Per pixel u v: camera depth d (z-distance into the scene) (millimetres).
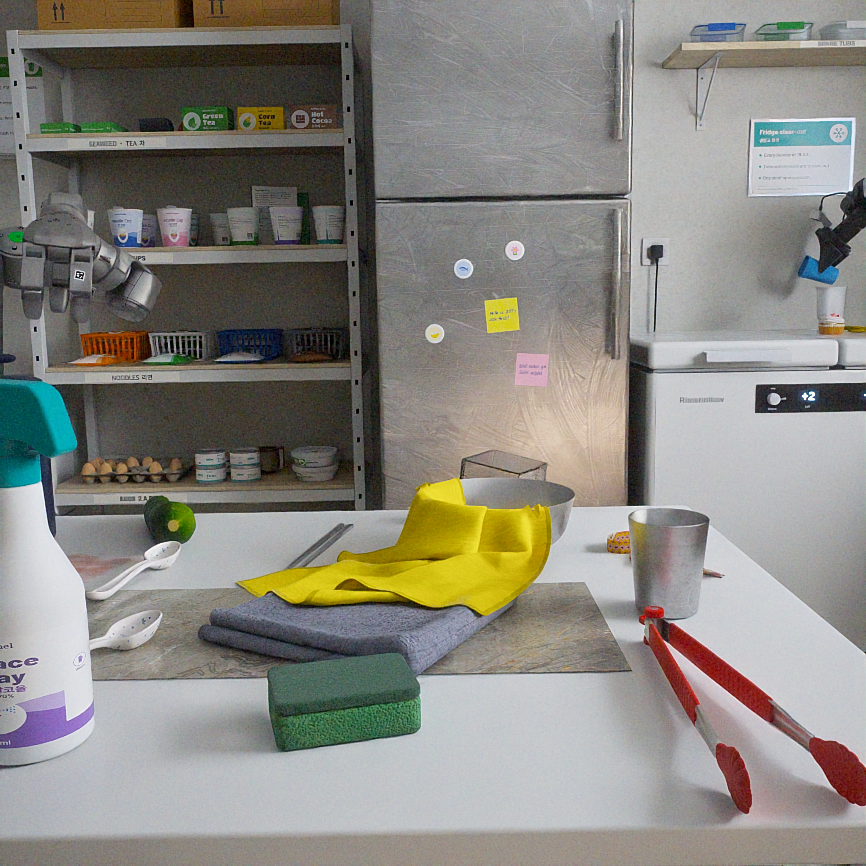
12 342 2919
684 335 2516
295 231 2552
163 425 2958
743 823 500
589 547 1041
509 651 740
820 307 2524
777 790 531
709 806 516
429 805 522
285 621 753
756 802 519
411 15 2094
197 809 522
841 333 2424
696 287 2897
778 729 586
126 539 1111
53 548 586
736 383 2232
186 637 782
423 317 2194
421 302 2189
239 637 748
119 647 749
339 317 2909
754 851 500
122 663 729
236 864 500
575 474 2251
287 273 2888
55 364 2929
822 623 793
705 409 2241
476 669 705
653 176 2846
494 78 2114
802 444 2255
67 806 528
